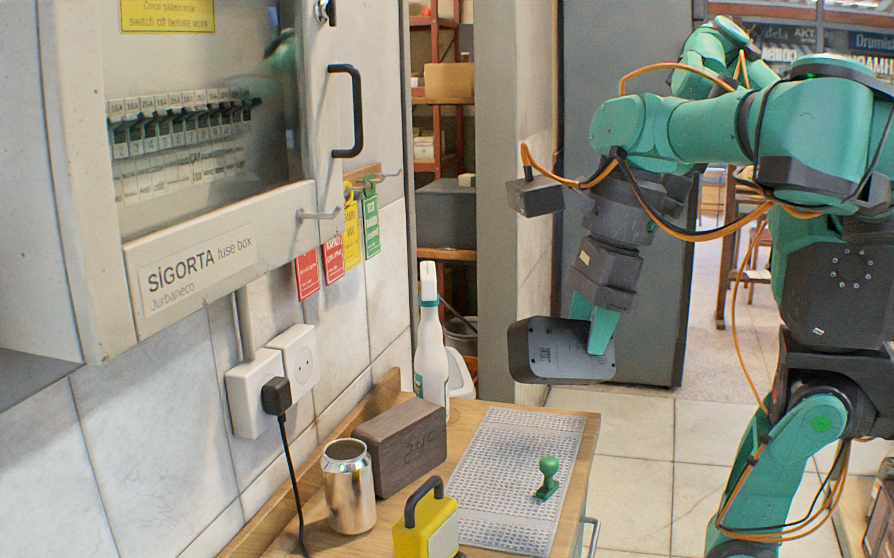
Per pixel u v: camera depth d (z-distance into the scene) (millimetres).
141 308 444
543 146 2718
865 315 886
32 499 494
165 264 466
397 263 1277
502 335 2396
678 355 3126
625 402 3118
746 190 4385
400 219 1274
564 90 2910
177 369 685
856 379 954
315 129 663
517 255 2310
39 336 420
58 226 386
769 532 1096
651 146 679
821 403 963
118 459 599
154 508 652
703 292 4621
